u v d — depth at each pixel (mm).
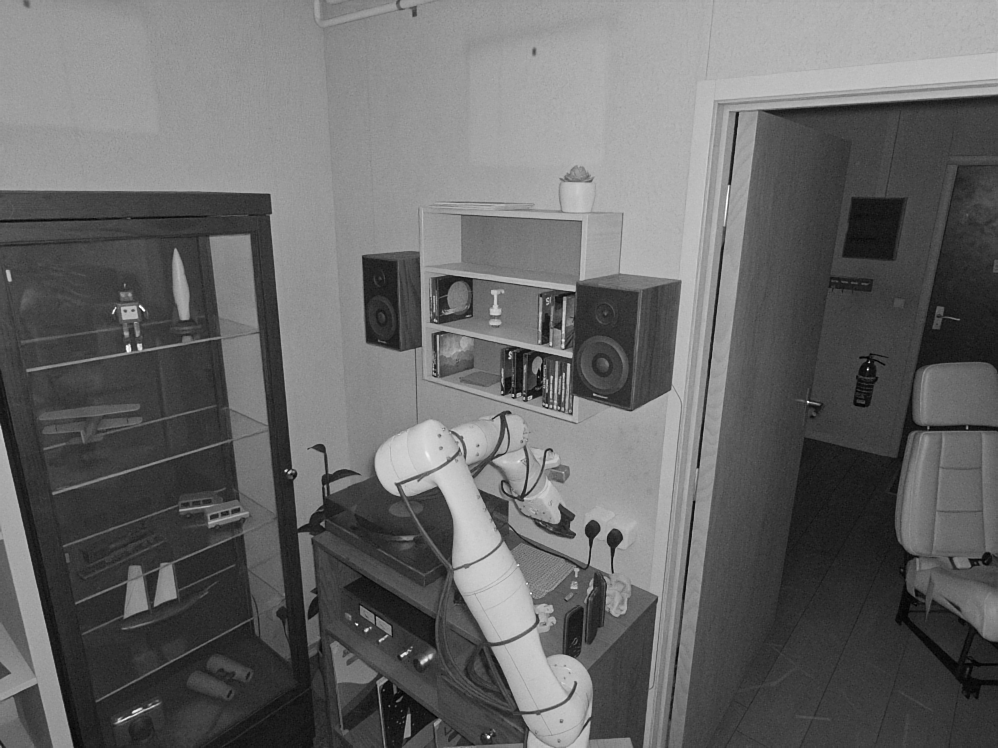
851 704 2258
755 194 1418
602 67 1416
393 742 1850
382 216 1999
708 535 1626
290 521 1790
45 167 1513
